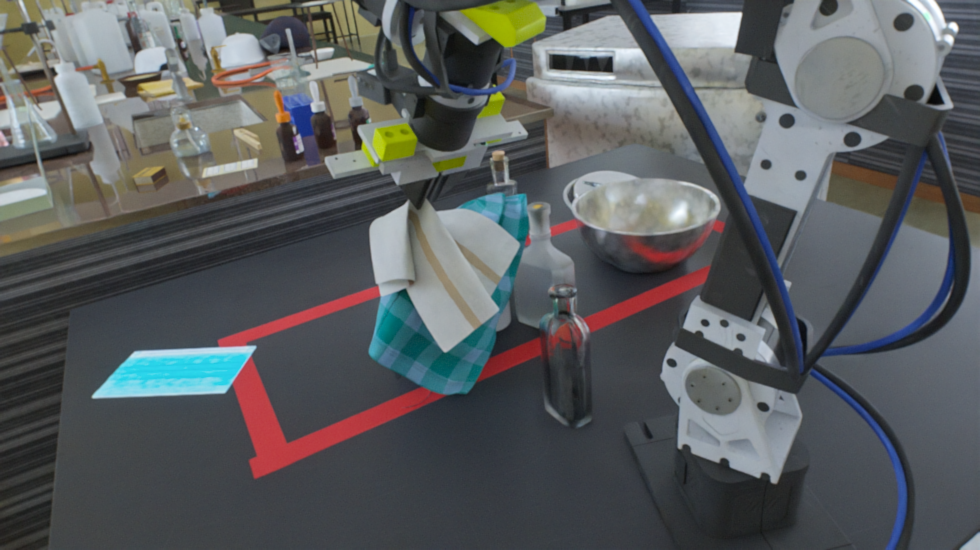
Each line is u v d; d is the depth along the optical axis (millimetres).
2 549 1153
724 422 460
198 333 880
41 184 1185
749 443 482
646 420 624
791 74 330
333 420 687
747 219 287
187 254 1116
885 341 407
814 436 597
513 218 743
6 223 1043
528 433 639
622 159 1351
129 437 695
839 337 728
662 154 1354
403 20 451
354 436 661
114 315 951
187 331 887
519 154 1379
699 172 1238
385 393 720
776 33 325
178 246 1103
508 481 586
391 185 1258
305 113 1331
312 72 2063
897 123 311
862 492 535
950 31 323
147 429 704
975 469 544
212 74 2291
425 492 584
